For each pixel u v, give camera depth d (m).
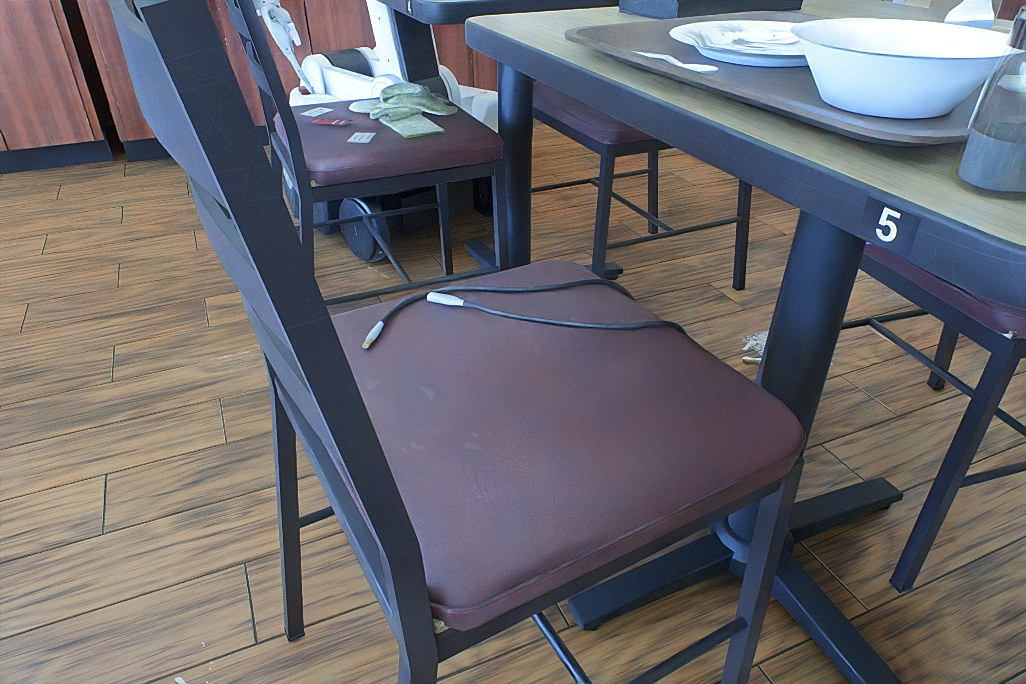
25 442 1.323
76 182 2.492
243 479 1.240
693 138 0.510
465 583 0.481
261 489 1.221
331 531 1.139
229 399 1.434
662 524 0.555
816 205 0.419
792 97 0.534
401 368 0.689
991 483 1.230
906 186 0.384
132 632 0.985
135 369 1.524
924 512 0.973
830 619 0.949
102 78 2.445
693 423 0.615
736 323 1.682
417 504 0.536
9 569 1.076
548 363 0.698
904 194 0.374
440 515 0.526
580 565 0.524
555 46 0.721
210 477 1.244
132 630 0.988
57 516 1.167
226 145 0.268
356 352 0.711
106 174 2.562
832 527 1.119
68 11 2.461
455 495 0.543
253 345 1.603
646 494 0.547
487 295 0.810
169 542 1.121
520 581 0.496
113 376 1.502
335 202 1.948
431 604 0.481
